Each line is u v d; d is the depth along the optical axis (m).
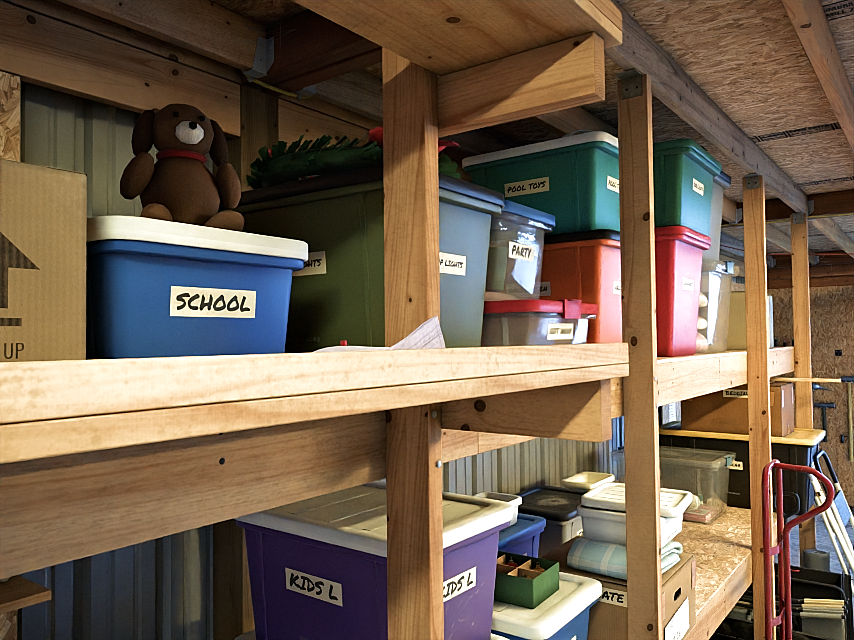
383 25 0.946
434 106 1.120
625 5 1.851
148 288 0.926
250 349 1.072
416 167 1.106
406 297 1.114
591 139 2.151
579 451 4.132
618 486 2.583
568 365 0.839
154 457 0.804
